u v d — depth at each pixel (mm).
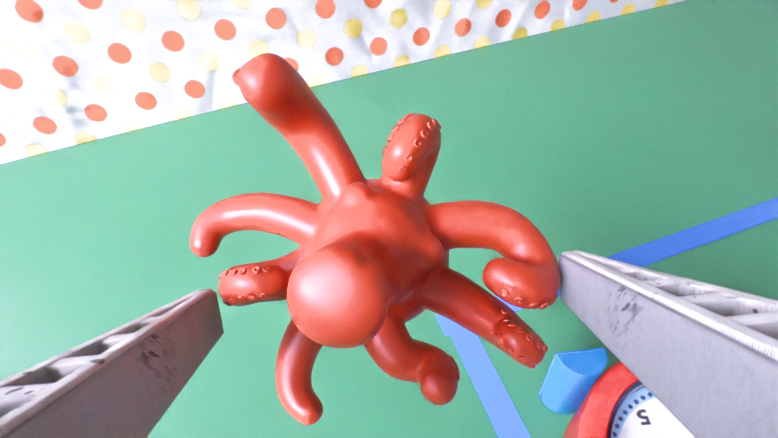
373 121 453
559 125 412
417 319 277
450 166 385
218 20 443
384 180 103
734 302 59
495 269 90
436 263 93
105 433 59
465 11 515
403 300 98
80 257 352
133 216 383
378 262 77
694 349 54
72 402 54
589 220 322
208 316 96
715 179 338
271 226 106
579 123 411
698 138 377
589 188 346
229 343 279
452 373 92
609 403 181
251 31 460
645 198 332
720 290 62
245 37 463
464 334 266
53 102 449
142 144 471
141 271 333
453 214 100
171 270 331
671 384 60
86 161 458
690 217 313
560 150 385
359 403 242
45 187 432
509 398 235
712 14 556
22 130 459
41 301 322
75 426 54
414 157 93
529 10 538
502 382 242
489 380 243
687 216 314
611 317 76
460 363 253
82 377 58
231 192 392
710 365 52
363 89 505
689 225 308
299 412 102
